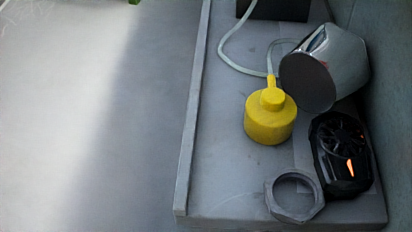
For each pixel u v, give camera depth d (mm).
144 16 1756
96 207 1078
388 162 321
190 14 1760
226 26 497
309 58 412
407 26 287
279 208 301
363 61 352
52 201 1087
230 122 383
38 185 1125
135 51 1572
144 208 1078
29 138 1255
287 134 358
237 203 320
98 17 1764
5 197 1090
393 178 307
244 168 345
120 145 1235
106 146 1232
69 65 1520
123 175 1155
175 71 1480
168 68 1493
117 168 1173
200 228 1035
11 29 1736
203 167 346
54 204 1080
